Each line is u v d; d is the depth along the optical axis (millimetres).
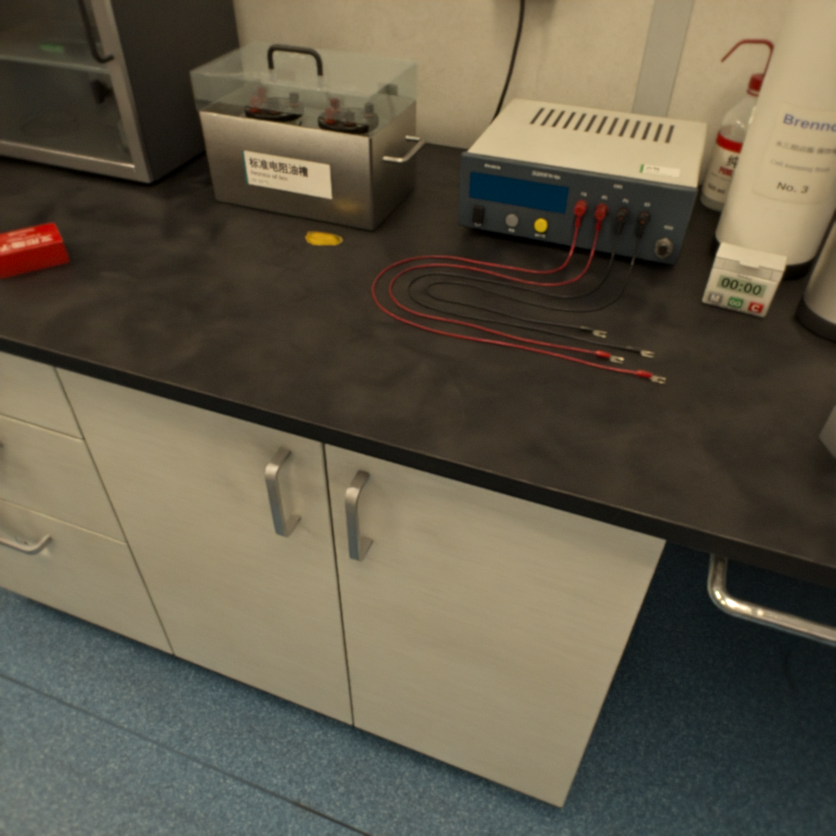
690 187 811
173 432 822
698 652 1371
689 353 753
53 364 761
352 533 753
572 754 957
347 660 1039
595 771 1204
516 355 747
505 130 945
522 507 686
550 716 915
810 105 737
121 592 1167
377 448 655
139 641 1378
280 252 906
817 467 628
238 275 863
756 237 841
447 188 1055
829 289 748
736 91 985
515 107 1013
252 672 1178
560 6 998
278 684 1170
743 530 574
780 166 784
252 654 1133
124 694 1298
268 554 917
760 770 1207
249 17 1171
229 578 998
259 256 898
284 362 734
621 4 970
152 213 985
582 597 739
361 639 970
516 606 791
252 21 1173
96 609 1254
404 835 1128
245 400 689
